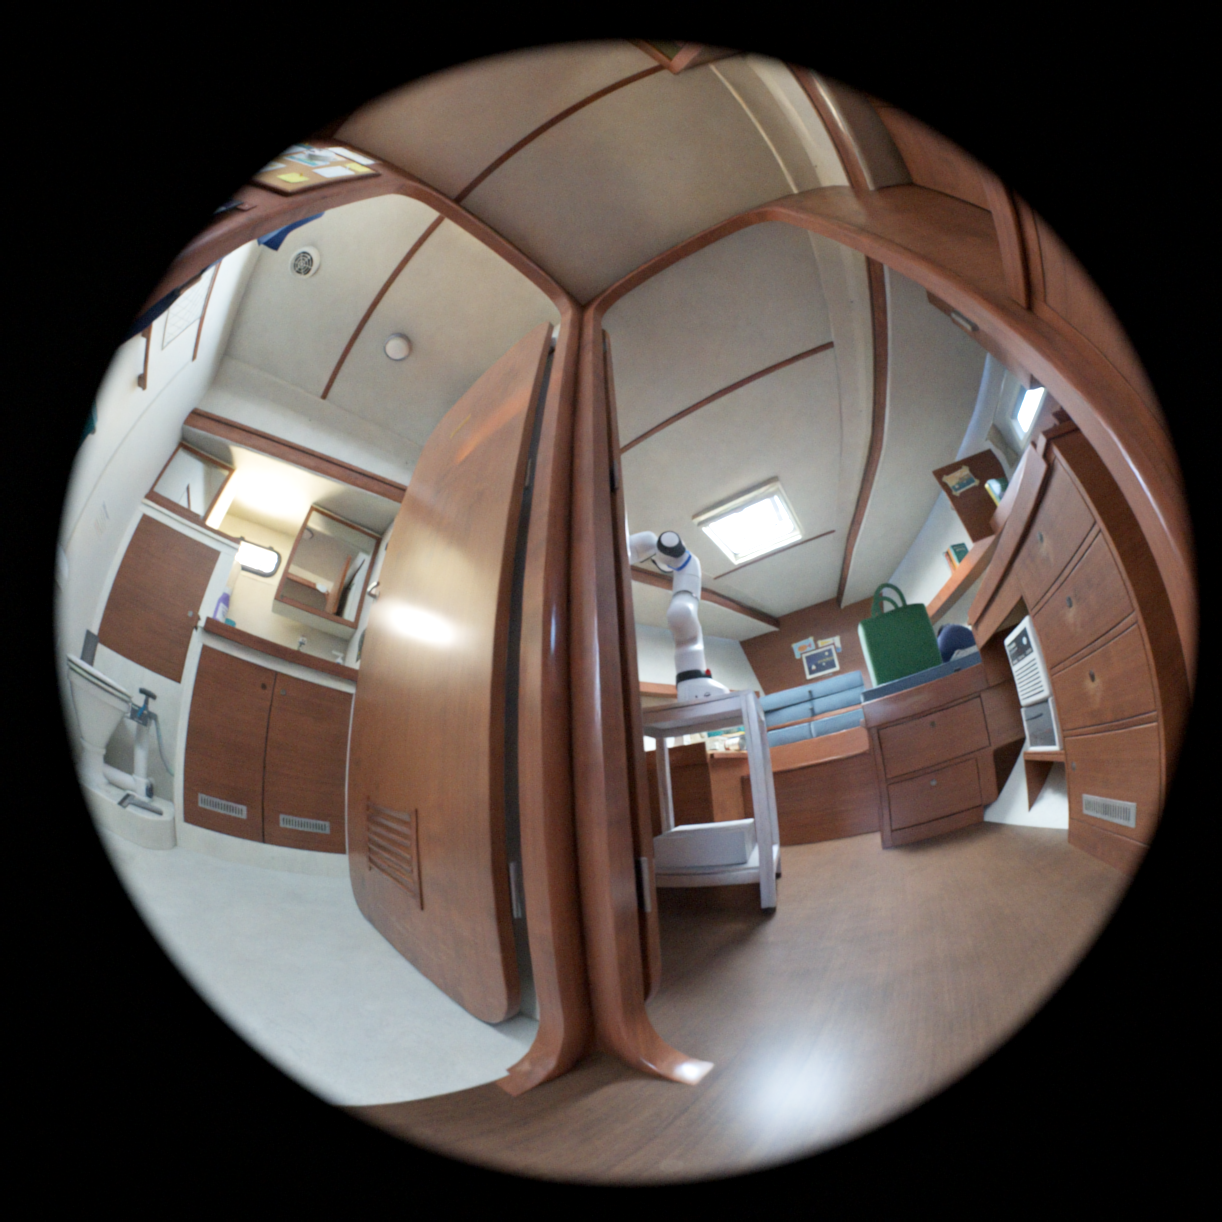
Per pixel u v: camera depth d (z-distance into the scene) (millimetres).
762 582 3064
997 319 224
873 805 1396
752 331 1248
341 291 831
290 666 1023
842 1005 273
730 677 3434
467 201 671
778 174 578
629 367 1438
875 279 772
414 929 458
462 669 563
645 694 2739
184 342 376
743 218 741
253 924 305
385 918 534
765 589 3170
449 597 679
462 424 1126
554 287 996
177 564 775
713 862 941
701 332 1276
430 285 958
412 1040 208
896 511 1984
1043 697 548
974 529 1125
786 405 1583
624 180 676
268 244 254
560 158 572
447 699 568
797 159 486
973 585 1468
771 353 1335
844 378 1373
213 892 308
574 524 614
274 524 1545
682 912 891
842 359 1282
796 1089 127
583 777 438
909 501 1887
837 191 511
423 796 537
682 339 1311
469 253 877
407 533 1067
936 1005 164
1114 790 171
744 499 2155
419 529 983
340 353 1085
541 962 318
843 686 2044
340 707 1153
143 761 392
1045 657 500
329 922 502
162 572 698
